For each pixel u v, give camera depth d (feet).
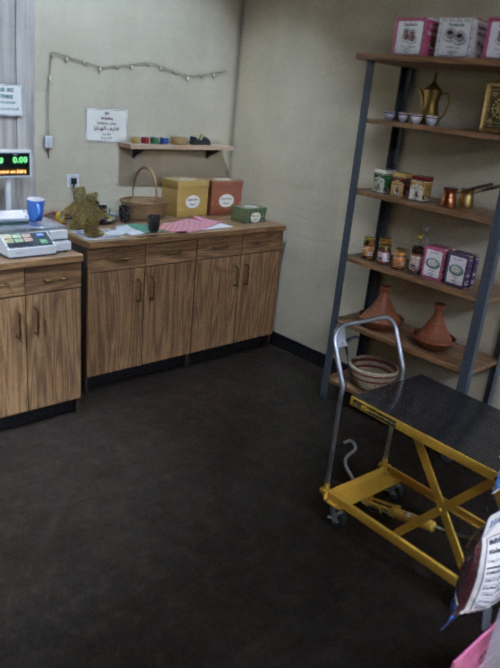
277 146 14.585
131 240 11.943
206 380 13.532
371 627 7.500
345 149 13.208
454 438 7.642
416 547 8.971
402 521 9.518
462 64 9.663
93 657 6.741
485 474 7.101
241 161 15.533
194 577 8.033
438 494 7.845
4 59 10.407
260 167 15.097
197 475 10.185
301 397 13.181
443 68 10.987
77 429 11.165
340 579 8.233
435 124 11.101
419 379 9.218
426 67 11.216
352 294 13.736
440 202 10.766
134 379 13.257
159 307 12.974
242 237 13.881
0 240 10.041
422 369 12.756
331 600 7.866
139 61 13.361
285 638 7.236
